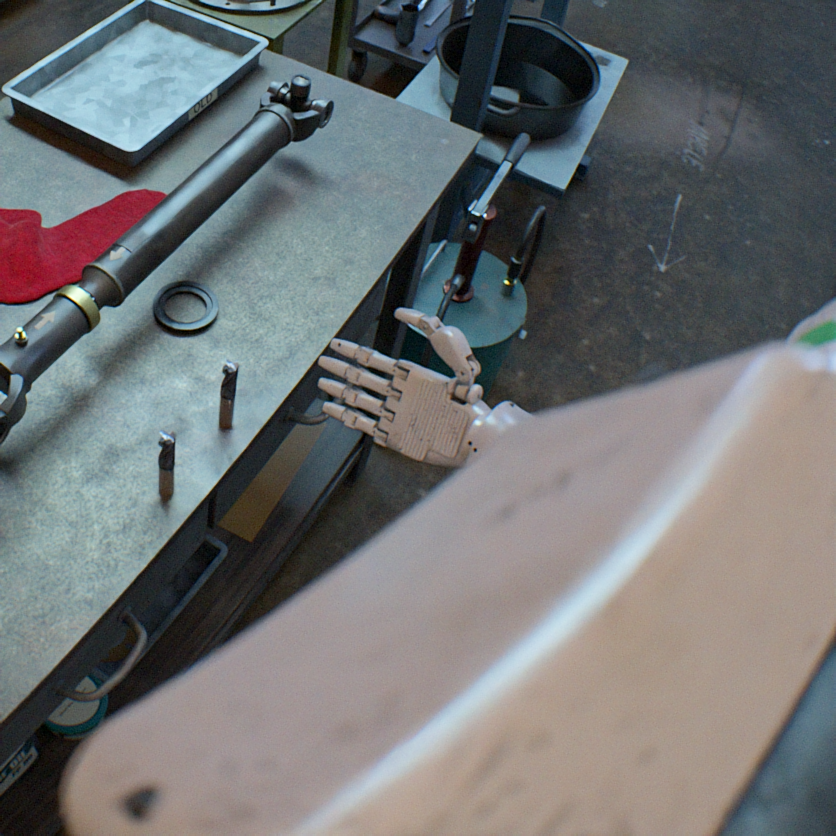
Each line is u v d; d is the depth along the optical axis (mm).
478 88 1805
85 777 109
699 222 2404
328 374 1172
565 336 2082
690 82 2987
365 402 826
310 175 1215
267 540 1508
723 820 88
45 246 1079
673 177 2564
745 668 87
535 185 1903
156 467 861
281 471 1622
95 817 99
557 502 115
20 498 827
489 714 77
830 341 214
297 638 121
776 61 3140
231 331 1002
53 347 862
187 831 79
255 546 1499
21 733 774
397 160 1244
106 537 798
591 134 2022
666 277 2233
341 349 855
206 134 1280
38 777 1142
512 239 2351
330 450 1661
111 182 1196
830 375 112
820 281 2198
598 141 2698
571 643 82
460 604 102
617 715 79
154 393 933
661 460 105
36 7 3246
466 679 82
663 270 2254
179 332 996
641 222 2405
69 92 1348
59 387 935
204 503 861
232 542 1505
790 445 103
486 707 77
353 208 1165
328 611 126
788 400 106
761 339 2044
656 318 2119
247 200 1174
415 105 2093
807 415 106
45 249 1075
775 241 2335
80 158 1233
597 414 141
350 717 87
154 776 95
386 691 89
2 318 1007
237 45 1431
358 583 131
